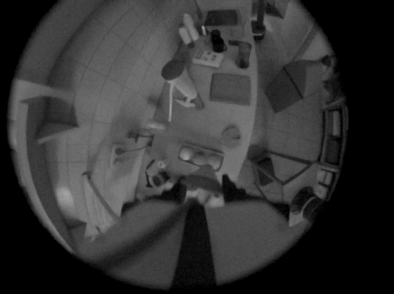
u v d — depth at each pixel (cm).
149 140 69.2
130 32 32.8
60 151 19.4
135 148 58.0
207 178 12.0
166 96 66.3
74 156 25.0
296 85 44.5
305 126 67.9
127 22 28.7
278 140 89.1
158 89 64.8
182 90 31.5
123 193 52.4
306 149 61.8
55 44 6.7
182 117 58.4
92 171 32.8
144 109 58.1
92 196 30.2
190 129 55.0
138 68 45.6
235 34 50.7
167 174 56.0
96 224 27.9
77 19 8.6
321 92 46.9
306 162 24.9
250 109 42.4
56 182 15.6
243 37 47.6
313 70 23.4
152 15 37.4
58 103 17.7
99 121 34.6
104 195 38.4
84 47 19.6
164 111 64.8
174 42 63.8
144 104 57.1
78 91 23.7
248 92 43.1
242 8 48.9
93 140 33.0
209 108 52.3
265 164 76.0
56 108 17.3
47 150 14.4
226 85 49.4
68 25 6.8
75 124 25.0
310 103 64.2
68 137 22.7
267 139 97.4
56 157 17.7
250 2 37.8
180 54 62.0
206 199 43.2
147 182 61.2
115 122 42.2
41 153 9.9
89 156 31.5
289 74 48.2
